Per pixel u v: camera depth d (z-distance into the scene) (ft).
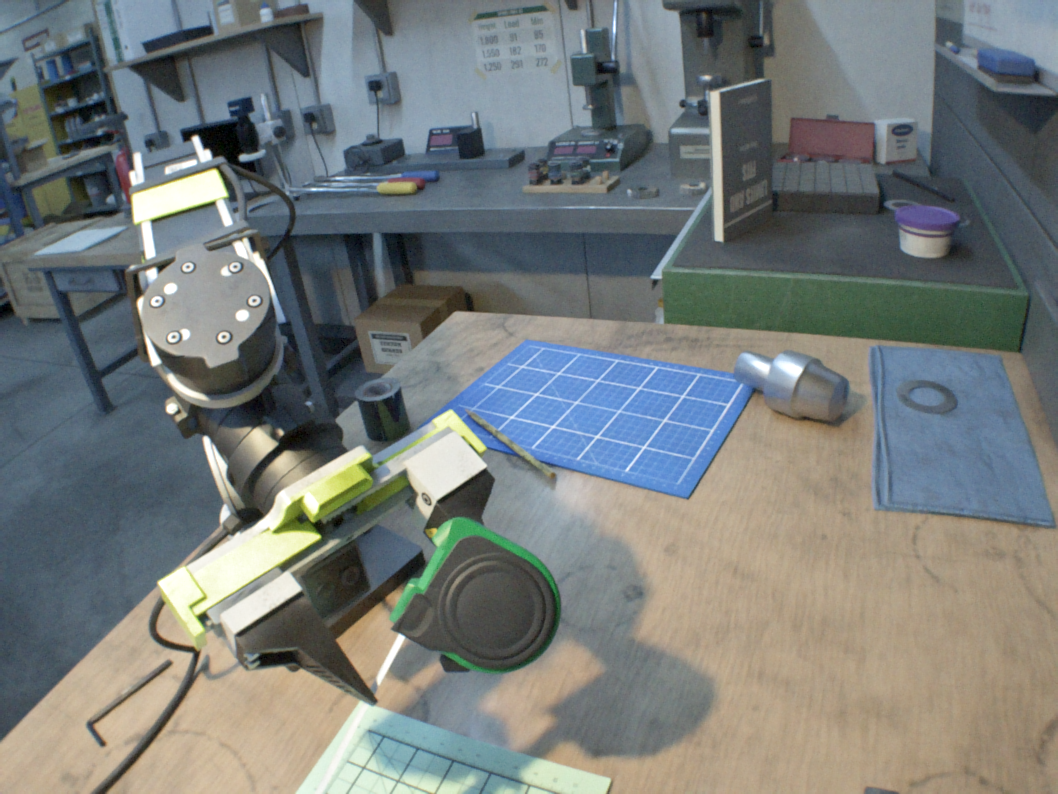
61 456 8.721
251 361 1.072
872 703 1.336
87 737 1.462
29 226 16.359
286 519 1.124
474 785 1.303
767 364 2.281
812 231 3.247
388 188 6.223
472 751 1.372
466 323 3.247
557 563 1.840
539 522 1.991
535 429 2.390
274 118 8.385
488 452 2.325
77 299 13.282
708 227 3.447
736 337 2.806
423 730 1.428
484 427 2.416
